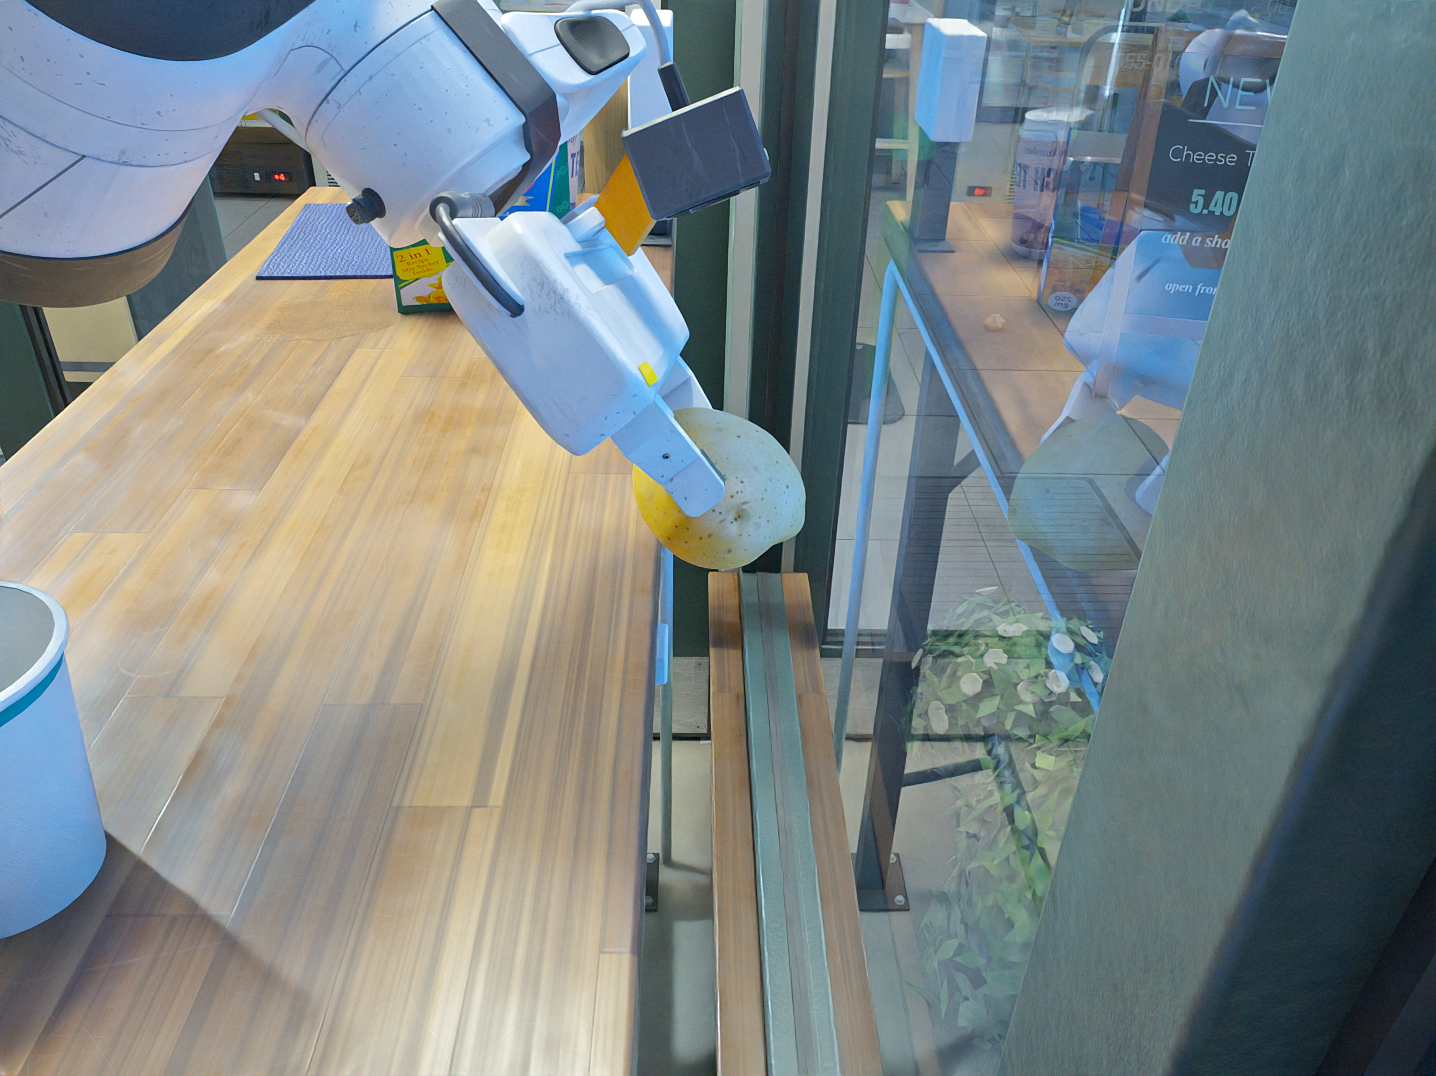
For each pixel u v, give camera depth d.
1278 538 0.121
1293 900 0.126
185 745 0.415
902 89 6.646
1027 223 4.326
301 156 4.171
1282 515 0.121
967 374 3.061
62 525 0.542
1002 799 0.917
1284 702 0.120
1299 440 0.117
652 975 1.410
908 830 1.170
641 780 0.408
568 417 0.340
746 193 1.122
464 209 0.339
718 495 0.397
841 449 1.371
